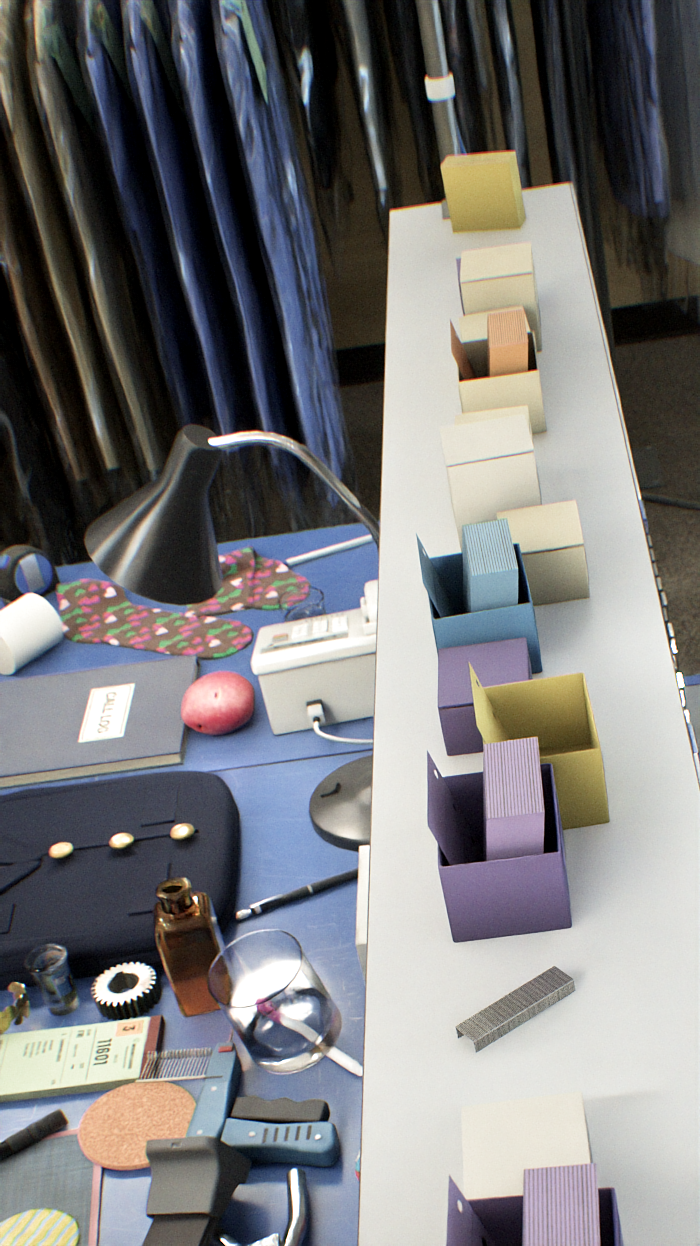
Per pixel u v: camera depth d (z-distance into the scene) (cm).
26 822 184.0
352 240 468.4
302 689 194.4
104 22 252.5
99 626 222.4
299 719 196.7
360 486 442.9
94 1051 160.0
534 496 103.8
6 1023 163.4
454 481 102.8
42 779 197.0
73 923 169.6
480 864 76.3
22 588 228.2
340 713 196.9
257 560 230.0
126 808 183.4
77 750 198.2
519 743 79.6
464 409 117.0
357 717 197.5
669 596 380.6
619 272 475.8
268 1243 137.3
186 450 159.5
